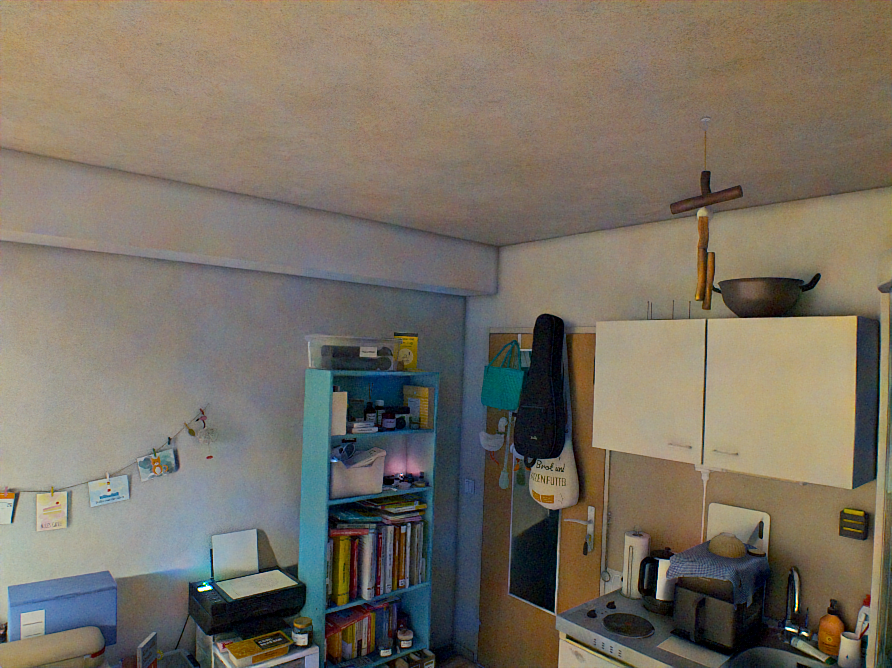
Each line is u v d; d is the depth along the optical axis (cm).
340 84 139.4
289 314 288.2
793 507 214.9
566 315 303.6
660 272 263.3
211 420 263.4
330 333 303.1
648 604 230.0
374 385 289.3
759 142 164.0
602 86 135.2
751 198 220.5
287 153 190.8
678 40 113.4
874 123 145.5
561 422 281.4
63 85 141.3
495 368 317.5
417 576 280.1
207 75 135.8
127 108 155.7
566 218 267.0
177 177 221.2
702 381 216.3
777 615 216.6
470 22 110.8
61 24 113.0
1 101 150.7
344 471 254.3
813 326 187.7
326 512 247.1
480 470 347.5
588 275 294.0
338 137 175.0
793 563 213.6
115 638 204.0
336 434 250.7
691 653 195.7
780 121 148.7
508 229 295.4
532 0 102.8
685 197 224.0
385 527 270.4
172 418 252.3
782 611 215.3
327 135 173.6
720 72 125.1
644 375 235.1
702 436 215.6
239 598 238.3
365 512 272.6
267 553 280.6
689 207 150.9
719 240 242.7
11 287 213.4
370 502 266.5
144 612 243.9
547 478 290.3
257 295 277.4
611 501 276.7
